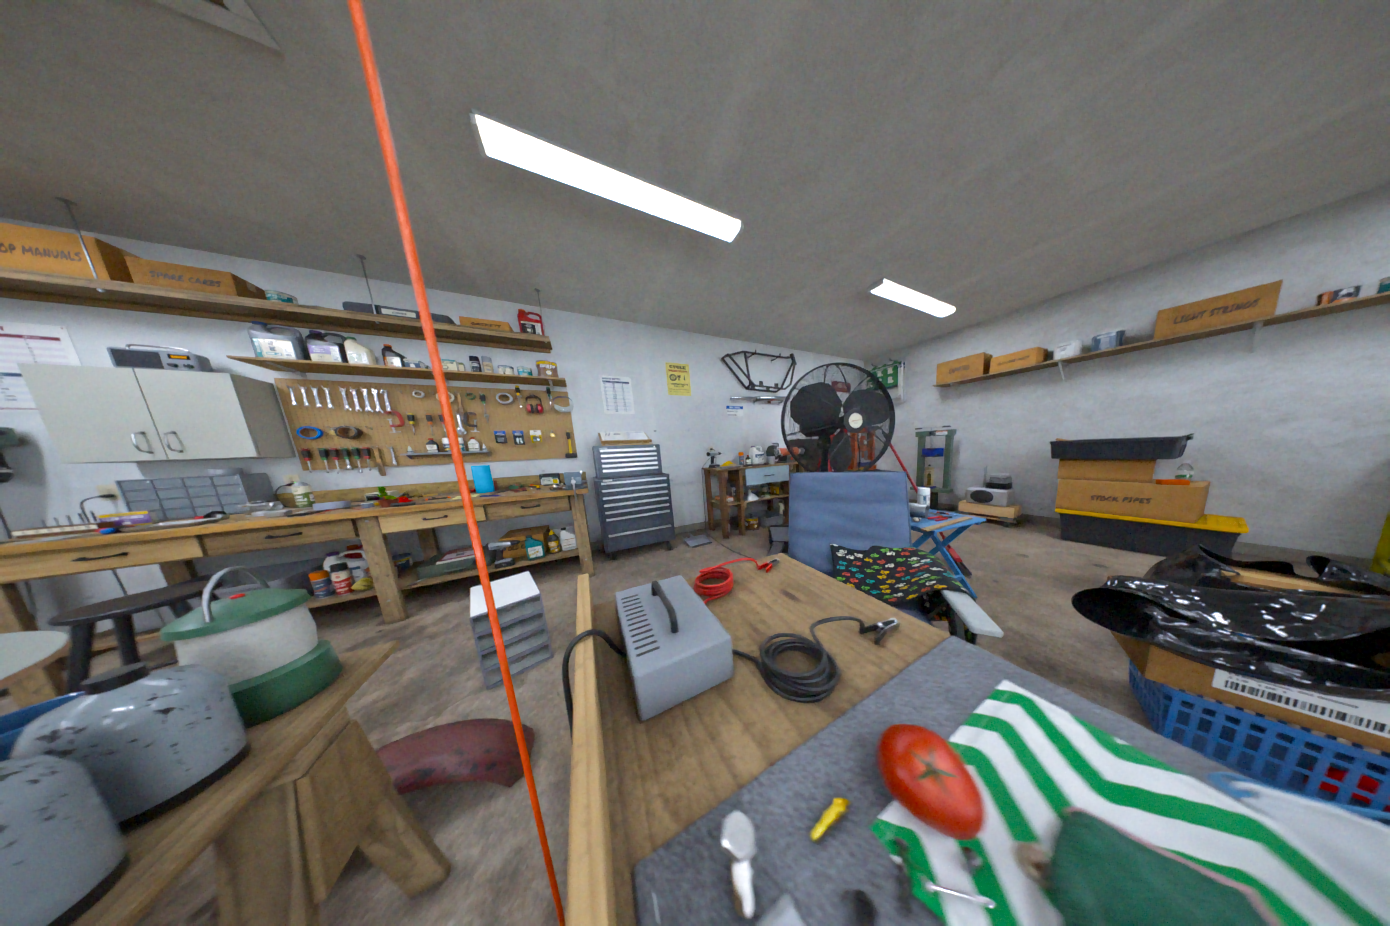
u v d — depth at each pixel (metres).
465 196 1.316
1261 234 1.785
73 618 0.909
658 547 2.700
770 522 3.180
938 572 0.894
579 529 2.054
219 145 1.063
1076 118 1.117
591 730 0.216
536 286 2.031
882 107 1.048
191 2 0.733
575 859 0.147
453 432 0.305
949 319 2.946
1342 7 0.851
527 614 1.201
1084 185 1.422
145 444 1.412
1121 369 2.302
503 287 2.023
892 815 0.202
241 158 1.111
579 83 0.938
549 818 0.710
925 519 1.580
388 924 0.558
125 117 0.967
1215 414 1.989
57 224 1.356
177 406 1.443
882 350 3.841
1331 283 1.641
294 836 0.353
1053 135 1.176
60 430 1.306
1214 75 1.001
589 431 2.586
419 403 2.019
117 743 0.273
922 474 3.584
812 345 3.514
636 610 0.384
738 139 1.132
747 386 3.266
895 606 0.958
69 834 0.225
